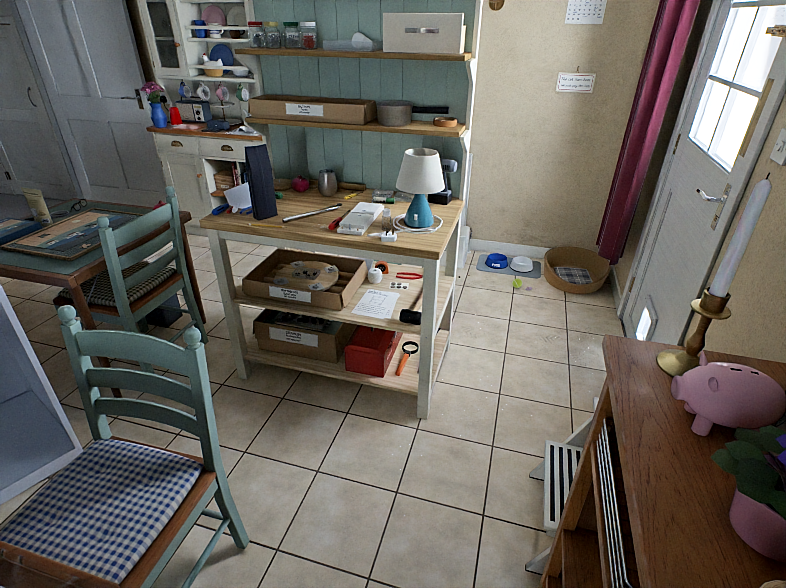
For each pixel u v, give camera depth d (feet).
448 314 7.893
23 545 3.605
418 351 7.560
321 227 5.972
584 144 9.990
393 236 5.564
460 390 7.438
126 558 3.533
